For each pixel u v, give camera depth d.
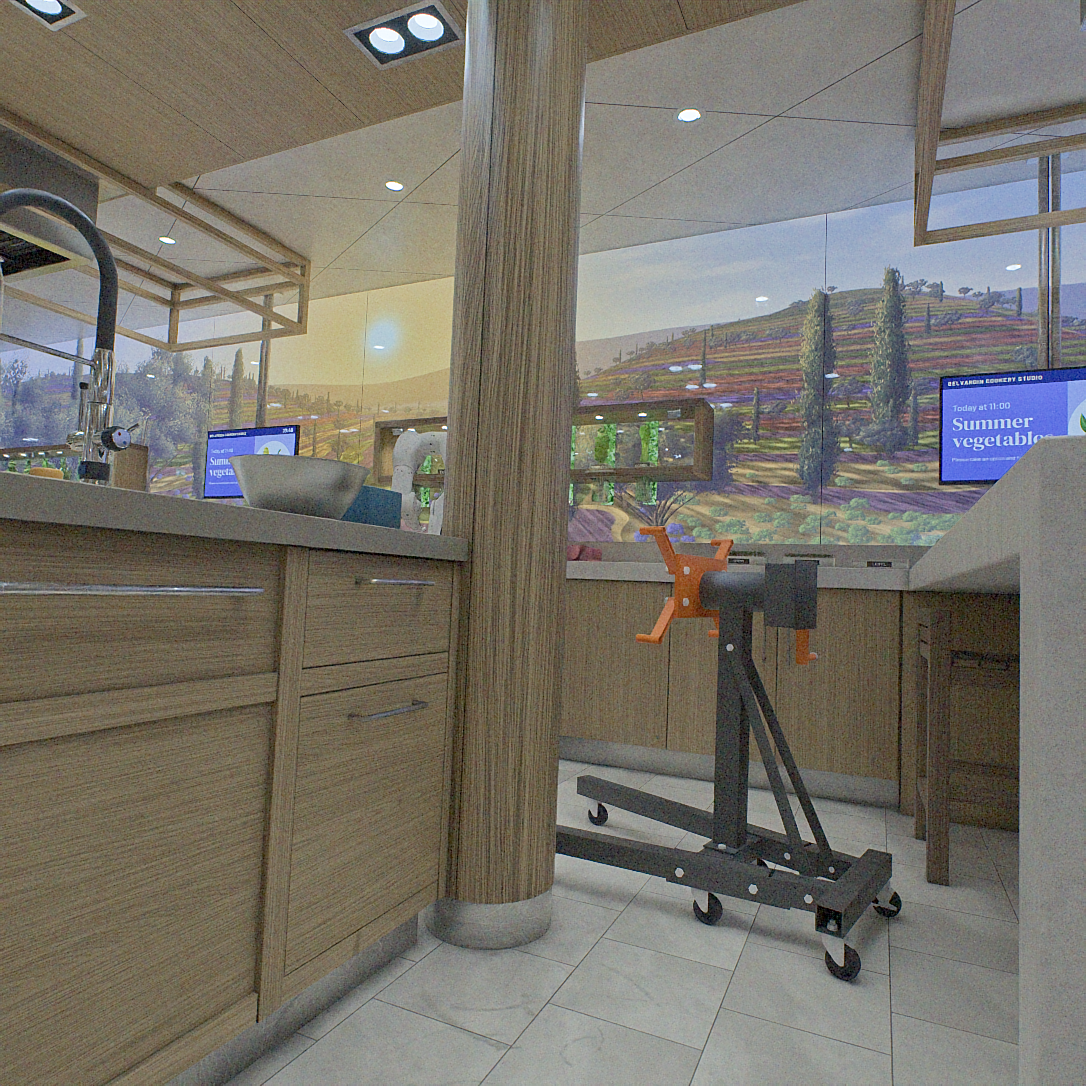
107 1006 0.924
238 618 1.105
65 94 2.573
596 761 3.301
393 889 1.448
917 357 3.167
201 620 1.044
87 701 0.885
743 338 3.493
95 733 0.905
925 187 2.386
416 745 1.514
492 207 1.691
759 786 2.996
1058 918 0.483
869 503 3.207
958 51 2.345
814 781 2.909
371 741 1.379
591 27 2.165
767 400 3.425
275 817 1.159
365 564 1.357
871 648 2.797
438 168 3.131
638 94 2.611
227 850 1.091
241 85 2.487
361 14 2.152
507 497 1.641
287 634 1.177
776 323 3.432
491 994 1.417
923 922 1.813
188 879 1.030
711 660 3.051
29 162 2.917
